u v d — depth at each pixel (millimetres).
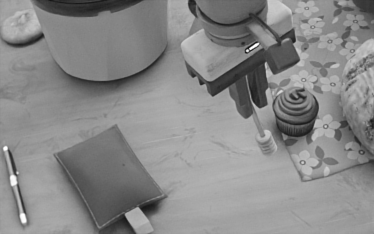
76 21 920
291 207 853
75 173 880
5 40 1105
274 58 585
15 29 1110
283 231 830
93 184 854
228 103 982
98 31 935
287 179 883
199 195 876
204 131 949
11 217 870
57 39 971
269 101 979
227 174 895
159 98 998
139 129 960
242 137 937
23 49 1096
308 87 991
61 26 939
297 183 877
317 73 1010
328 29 1076
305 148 914
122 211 842
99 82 1030
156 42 1019
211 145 931
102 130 963
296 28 1082
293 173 889
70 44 966
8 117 993
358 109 890
